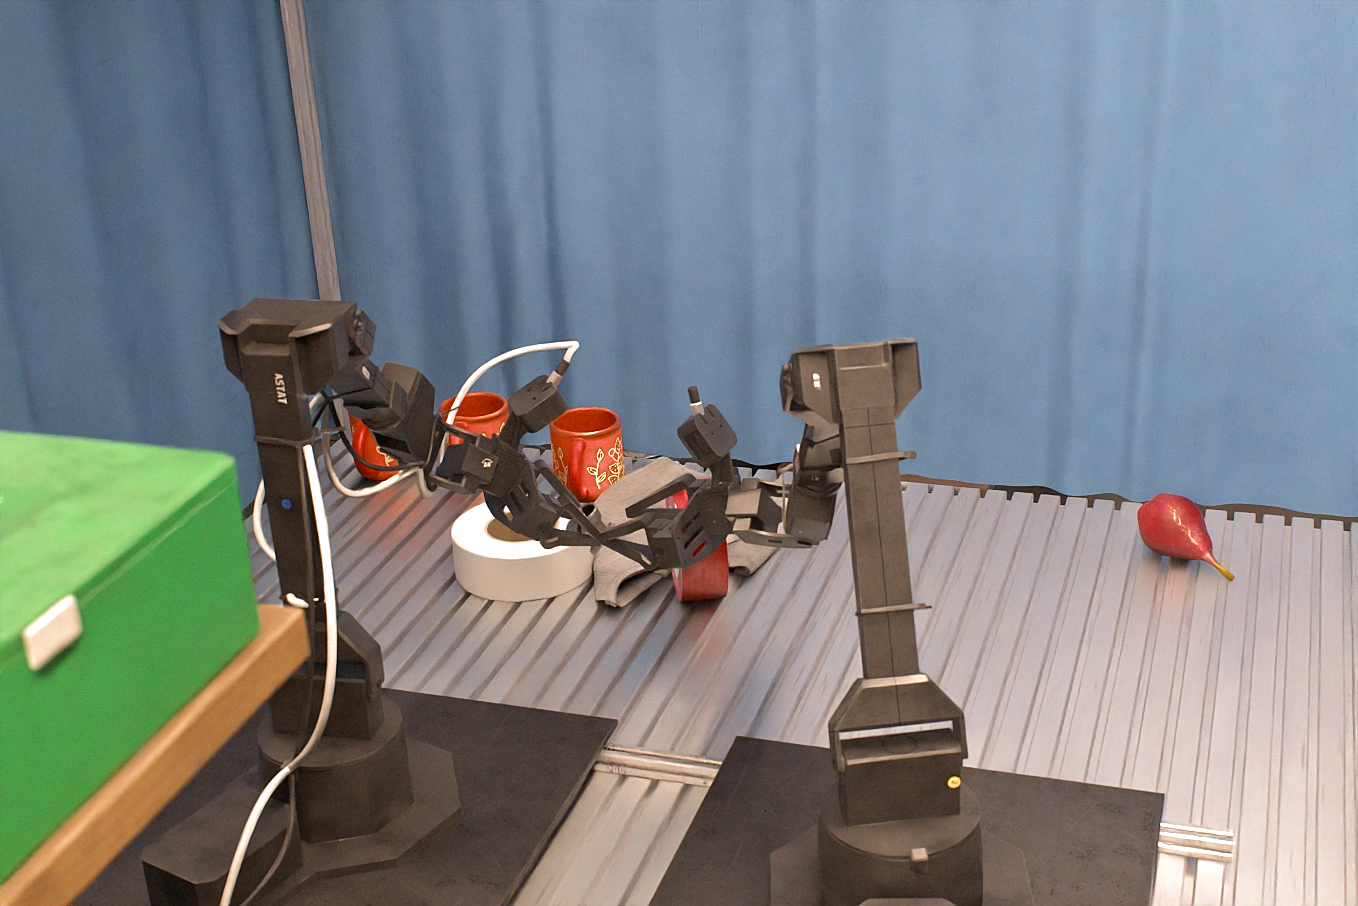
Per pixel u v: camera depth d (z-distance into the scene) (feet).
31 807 1.901
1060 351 6.931
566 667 6.121
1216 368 6.756
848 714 4.593
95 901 4.959
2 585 1.940
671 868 4.967
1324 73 6.254
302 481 4.712
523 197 7.354
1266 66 6.291
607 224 7.323
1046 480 7.178
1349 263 6.475
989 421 7.125
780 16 6.769
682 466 7.317
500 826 5.179
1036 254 6.808
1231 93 6.367
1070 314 6.840
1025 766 5.473
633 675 6.054
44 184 6.022
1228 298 6.639
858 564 4.618
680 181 7.114
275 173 7.425
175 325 6.864
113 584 2.005
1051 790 5.207
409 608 6.545
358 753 5.064
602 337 7.519
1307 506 6.869
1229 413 6.821
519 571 6.497
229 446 7.220
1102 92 6.472
